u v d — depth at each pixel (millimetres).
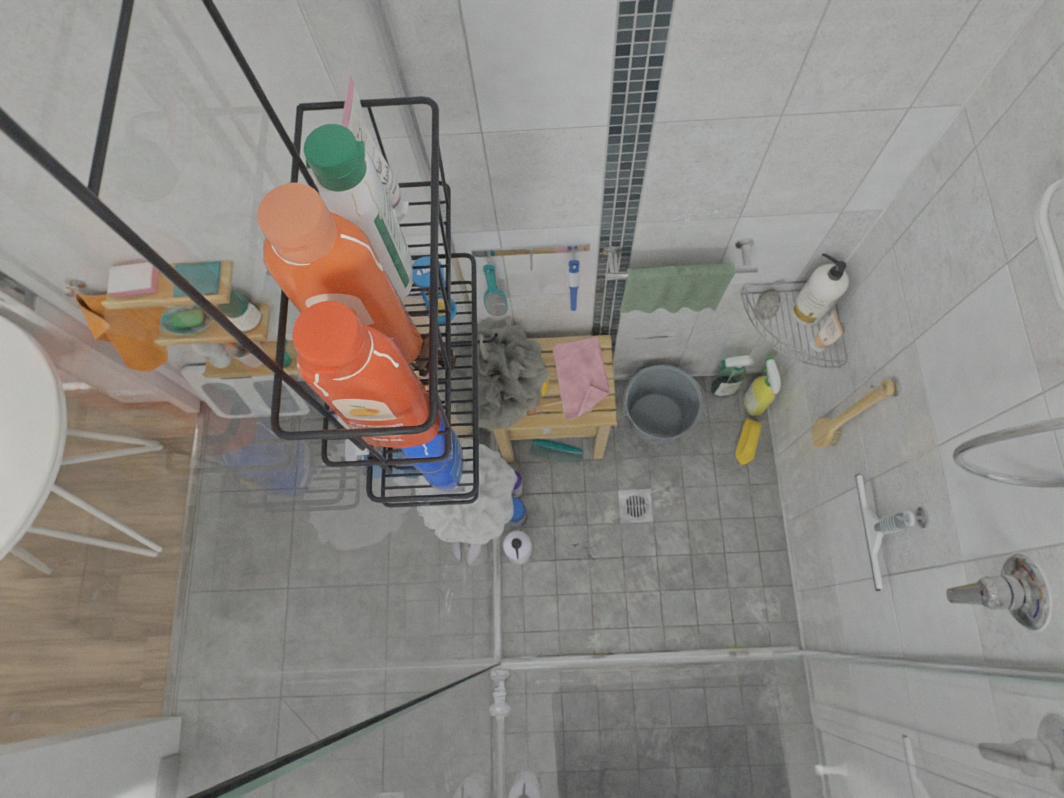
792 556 2115
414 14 942
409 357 575
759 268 1648
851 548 1680
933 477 1297
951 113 1166
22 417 1577
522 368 914
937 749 441
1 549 1491
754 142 1218
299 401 2256
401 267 569
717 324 1944
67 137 1157
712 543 2158
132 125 1136
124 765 1785
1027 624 1040
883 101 1134
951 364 1220
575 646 2080
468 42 990
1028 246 1010
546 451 2267
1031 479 986
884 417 1479
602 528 2186
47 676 2110
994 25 996
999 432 881
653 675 1263
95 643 2134
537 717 694
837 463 1740
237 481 2273
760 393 2125
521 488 2139
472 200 1349
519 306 1791
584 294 1741
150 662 2111
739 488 2206
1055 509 981
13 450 1554
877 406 1509
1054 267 827
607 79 1066
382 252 532
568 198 1355
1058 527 977
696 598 2109
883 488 1499
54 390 1594
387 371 429
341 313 400
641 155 1240
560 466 2251
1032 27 980
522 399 938
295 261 416
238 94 1081
